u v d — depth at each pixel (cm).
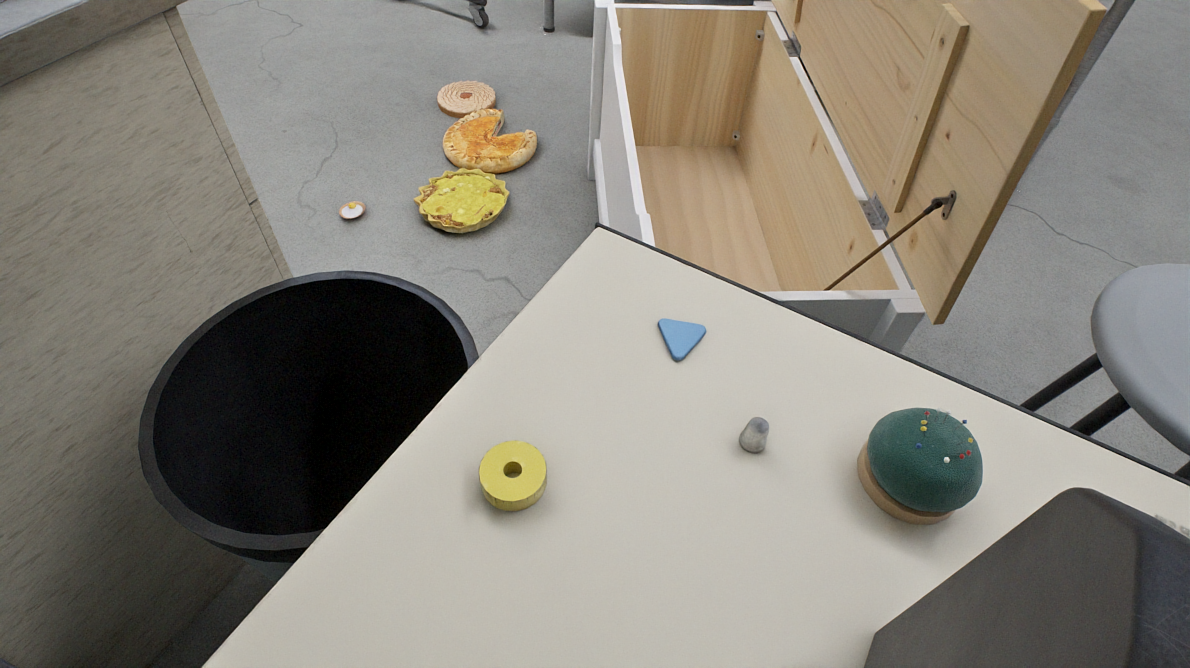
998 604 23.8
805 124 130.4
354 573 38.6
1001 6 70.3
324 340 90.1
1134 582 16.7
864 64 106.8
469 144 188.2
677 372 48.7
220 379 81.2
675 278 54.7
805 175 131.1
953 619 27.1
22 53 54.8
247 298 80.3
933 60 83.3
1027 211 184.9
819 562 40.0
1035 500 43.1
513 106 207.7
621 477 43.2
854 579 39.4
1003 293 164.0
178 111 70.5
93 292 70.7
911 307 93.7
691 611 38.0
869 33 103.8
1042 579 21.5
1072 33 60.2
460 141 189.4
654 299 53.1
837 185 116.6
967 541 41.2
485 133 193.1
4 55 53.8
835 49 118.5
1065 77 62.9
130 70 64.4
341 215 171.4
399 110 204.2
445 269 162.0
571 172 187.7
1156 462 134.7
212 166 77.0
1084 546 19.9
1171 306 77.2
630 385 47.8
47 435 72.8
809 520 41.7
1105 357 74.4
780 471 43.8
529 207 177.6
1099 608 17.6
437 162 188.4
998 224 180.7
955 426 40.9
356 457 110.4
